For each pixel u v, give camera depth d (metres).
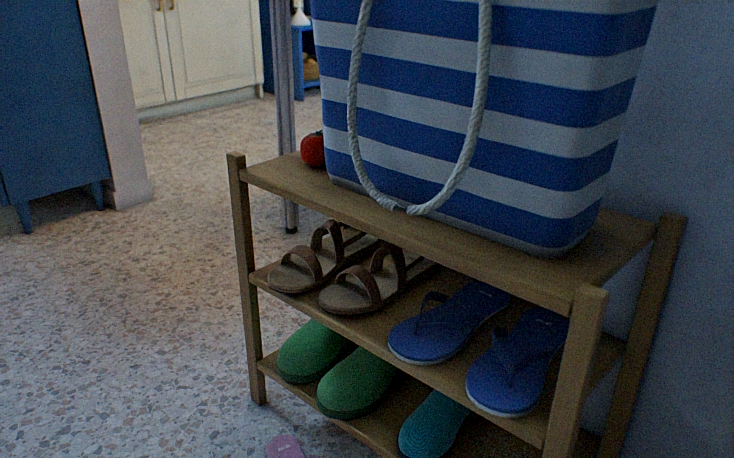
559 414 0.702
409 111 0.771
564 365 0.673
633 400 0.917
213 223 1.980
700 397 0.868
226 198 2.162
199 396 1.253
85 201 2.128
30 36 1.698
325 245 1.175
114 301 1.565
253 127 2.924
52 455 1.110
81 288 1.620
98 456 1.109
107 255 1.783
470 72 0.691
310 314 0.986
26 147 1.784
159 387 1.276
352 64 0.765
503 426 0.771
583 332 0.642
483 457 0.962
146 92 2.874
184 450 1.124
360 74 0.807
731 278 0.784
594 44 0.594
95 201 2.041
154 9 2.767
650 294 0.840
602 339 0.913
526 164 0.690
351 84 0.773
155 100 2.915
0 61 1.663
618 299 0.904
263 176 0.958
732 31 0.693
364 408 1.033
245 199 1.021
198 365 1.341
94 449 1.124
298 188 0.915
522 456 0.965
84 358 1.359
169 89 2.951
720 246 0.780
